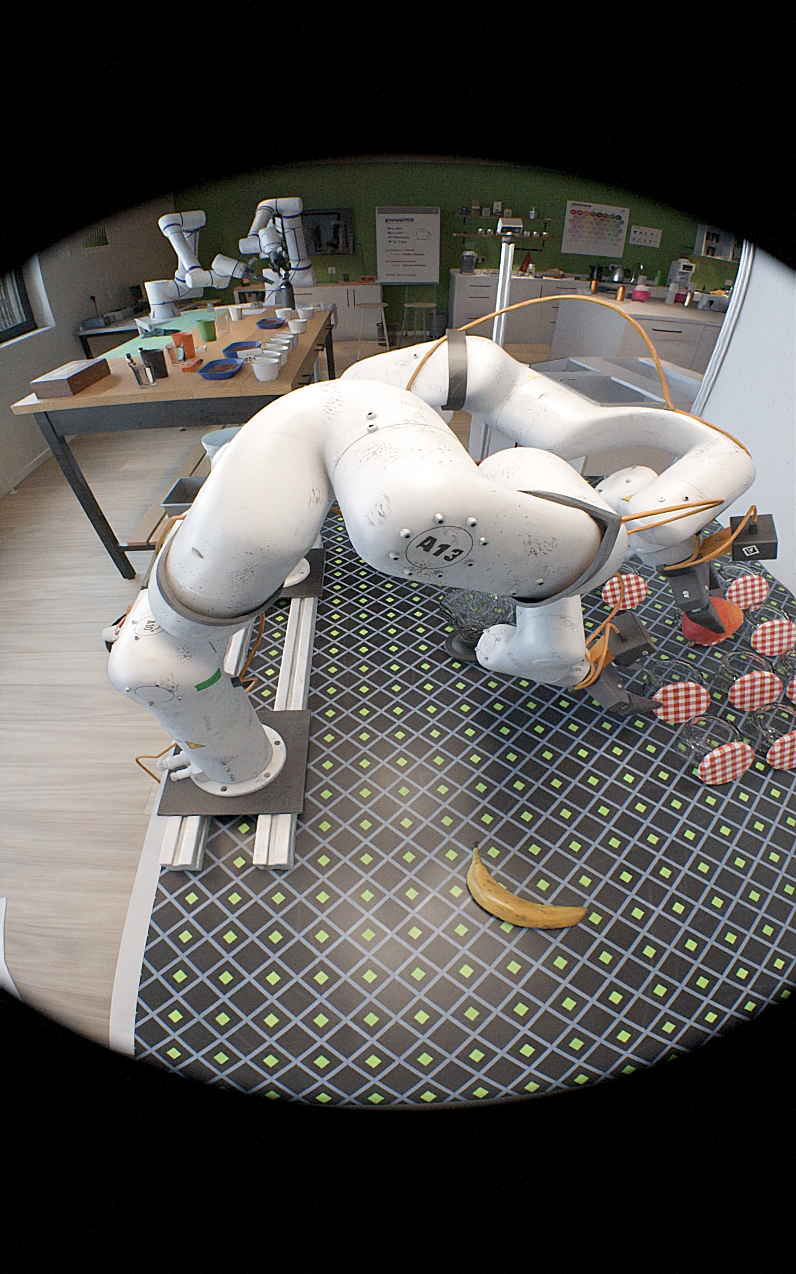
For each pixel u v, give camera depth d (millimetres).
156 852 604
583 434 502
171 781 633
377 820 640
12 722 1574
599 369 2096
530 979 493
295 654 826
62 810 1341
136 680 410
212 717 494
